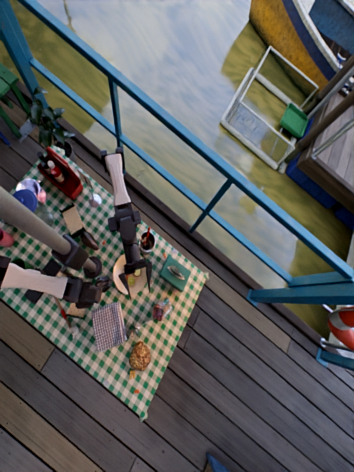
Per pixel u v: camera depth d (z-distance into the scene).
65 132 1.606
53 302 0.960
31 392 1.456
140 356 0.941
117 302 0.959
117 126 1.374
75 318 0.962
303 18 2.896
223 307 1.871
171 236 1.936
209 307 1.846
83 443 1.446
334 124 2.749
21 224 0.385
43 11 1.053
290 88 3.198
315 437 1.763
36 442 1.398
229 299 1.898
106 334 0.915
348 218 2.941
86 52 1.047
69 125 1.938
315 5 3.445
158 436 1.543
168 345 1.014
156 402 1.592
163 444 1.538
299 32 3.035
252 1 3.430
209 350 1.760
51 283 0.647
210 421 1.635
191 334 1.762
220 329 1.819
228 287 1.923
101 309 0.935
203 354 1.743
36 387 1.468
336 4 3.372
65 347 0.927
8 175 1.771
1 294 0.927
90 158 1.954
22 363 1.485
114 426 1.504
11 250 0.976
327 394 1.873
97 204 1.102
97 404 1.515
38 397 1.457
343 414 1.858
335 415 1.842
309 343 1.954
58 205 1.067
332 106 2.749
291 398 1.802
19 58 1.374
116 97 1.190
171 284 1.042
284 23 3.142
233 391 1.721
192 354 1.726
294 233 1.066
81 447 1.439
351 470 1.759
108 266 1.045
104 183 1.924
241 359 1.795
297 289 1.384
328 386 1.892
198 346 1.750
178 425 1.585
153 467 1.494
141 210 1.936
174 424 1.582
